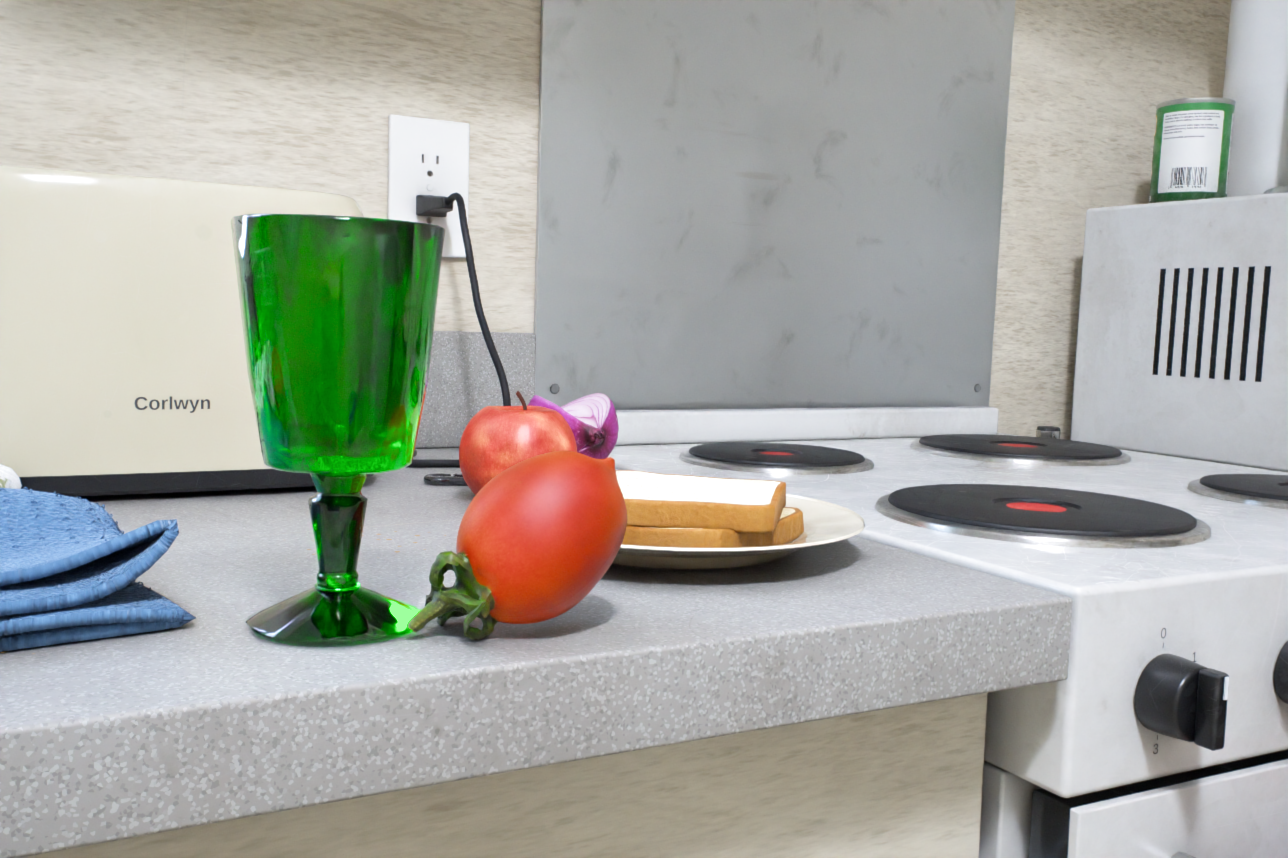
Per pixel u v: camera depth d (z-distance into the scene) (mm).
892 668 488
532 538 423
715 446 1014
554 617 444
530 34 1042
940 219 1278
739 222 1157
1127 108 1404
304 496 744
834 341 1226
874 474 926
